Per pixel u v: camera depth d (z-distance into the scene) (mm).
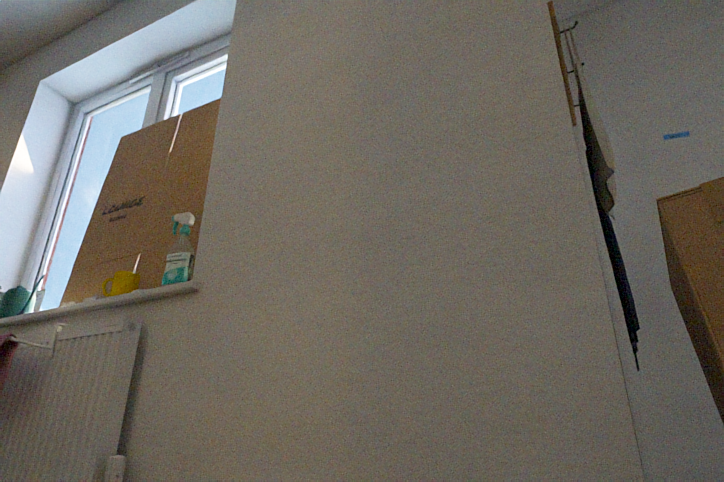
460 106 1297
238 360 1323
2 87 2863
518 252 1078
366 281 1230
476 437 977
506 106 1232
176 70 2452
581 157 2284
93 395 1390
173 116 2232
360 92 1489
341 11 1677
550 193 1095
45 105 2644
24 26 2688
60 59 2626
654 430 1776
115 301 1602
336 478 1078
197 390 1350
